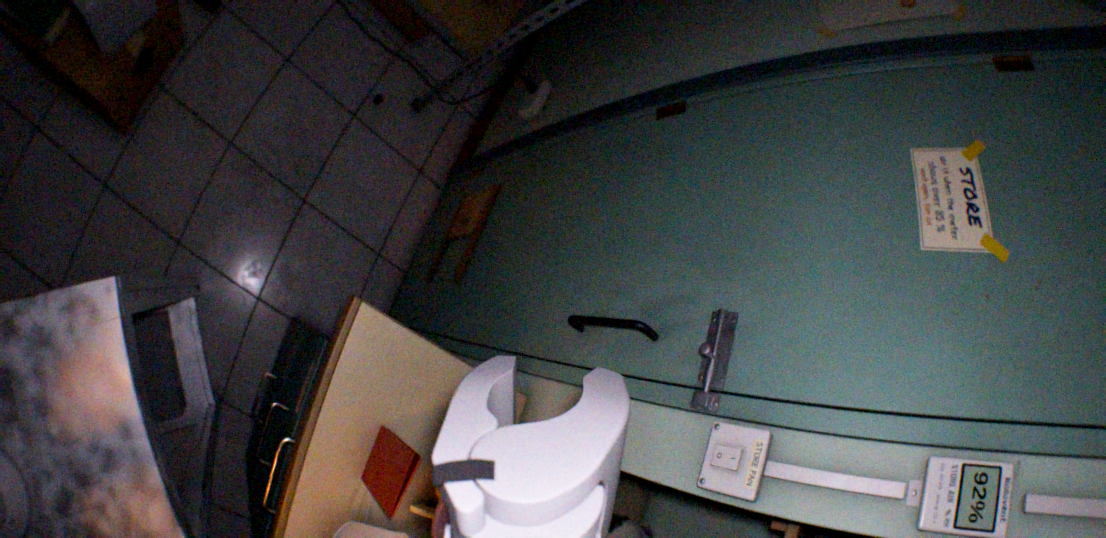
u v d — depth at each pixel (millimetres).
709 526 818
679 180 657
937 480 231
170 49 628
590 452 154
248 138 895
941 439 253
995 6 300
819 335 400
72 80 345
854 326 372
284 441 454
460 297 965
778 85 591
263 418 774
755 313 470
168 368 590
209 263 834
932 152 355
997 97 287
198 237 804
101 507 186
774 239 492
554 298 736
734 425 408
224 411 857
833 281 411
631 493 888
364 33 1130
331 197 1110
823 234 442
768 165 544
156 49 555
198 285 795
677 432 475
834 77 515
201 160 792
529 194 963
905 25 435
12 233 347
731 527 782
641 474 480
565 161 923
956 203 314
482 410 175
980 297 265
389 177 1252
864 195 416
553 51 1350
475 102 1483
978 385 241
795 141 525
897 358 321
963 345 267
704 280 543
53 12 258
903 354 318
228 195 866
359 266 1190
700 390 476
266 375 781
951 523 204
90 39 352
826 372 377
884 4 476
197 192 792
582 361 627
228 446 856
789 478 348
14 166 334
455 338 901
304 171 1039
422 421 521
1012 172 259
